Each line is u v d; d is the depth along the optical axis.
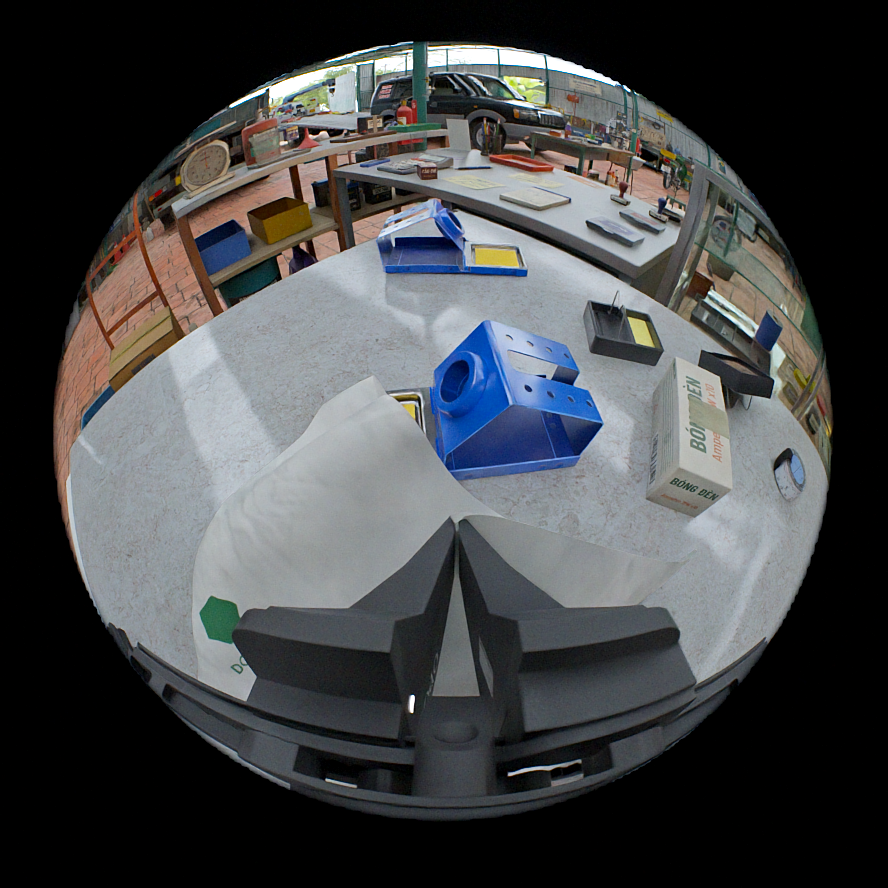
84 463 0.262
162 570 0.208
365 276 0.444
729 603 0.188
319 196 1.277
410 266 0.434
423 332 0.367
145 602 0.187
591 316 0.353
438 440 0.274
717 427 0.225
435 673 0.083
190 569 0.213
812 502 0.223
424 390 0.301
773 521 0.224
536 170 0.889
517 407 0.302
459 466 0.268
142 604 0.185
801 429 0.291
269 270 1.181
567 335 0.367
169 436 0.288
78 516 0.218
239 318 0.400
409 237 0.483
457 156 1.024
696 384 0.252
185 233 0.756
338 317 0.388
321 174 3.859
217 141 0.667
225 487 0.258
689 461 0.207
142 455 0.274
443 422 0.251
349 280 0.439
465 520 0.116
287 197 1.191
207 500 0.250
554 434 0.284
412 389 0.301
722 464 0.205
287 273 1.952
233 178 0.809
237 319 0.399
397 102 4.671
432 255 0.473
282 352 0.354
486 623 0.068
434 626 0.078
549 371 0.333
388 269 0.438
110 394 1.112
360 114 7.042
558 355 0.258
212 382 0.331
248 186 4.183
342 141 0.967
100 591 0.174
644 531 0.235
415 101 1.839
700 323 0.656
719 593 0.196
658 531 0.234
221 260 0.990
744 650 0.154
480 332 0.246
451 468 0.266
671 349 0.362
